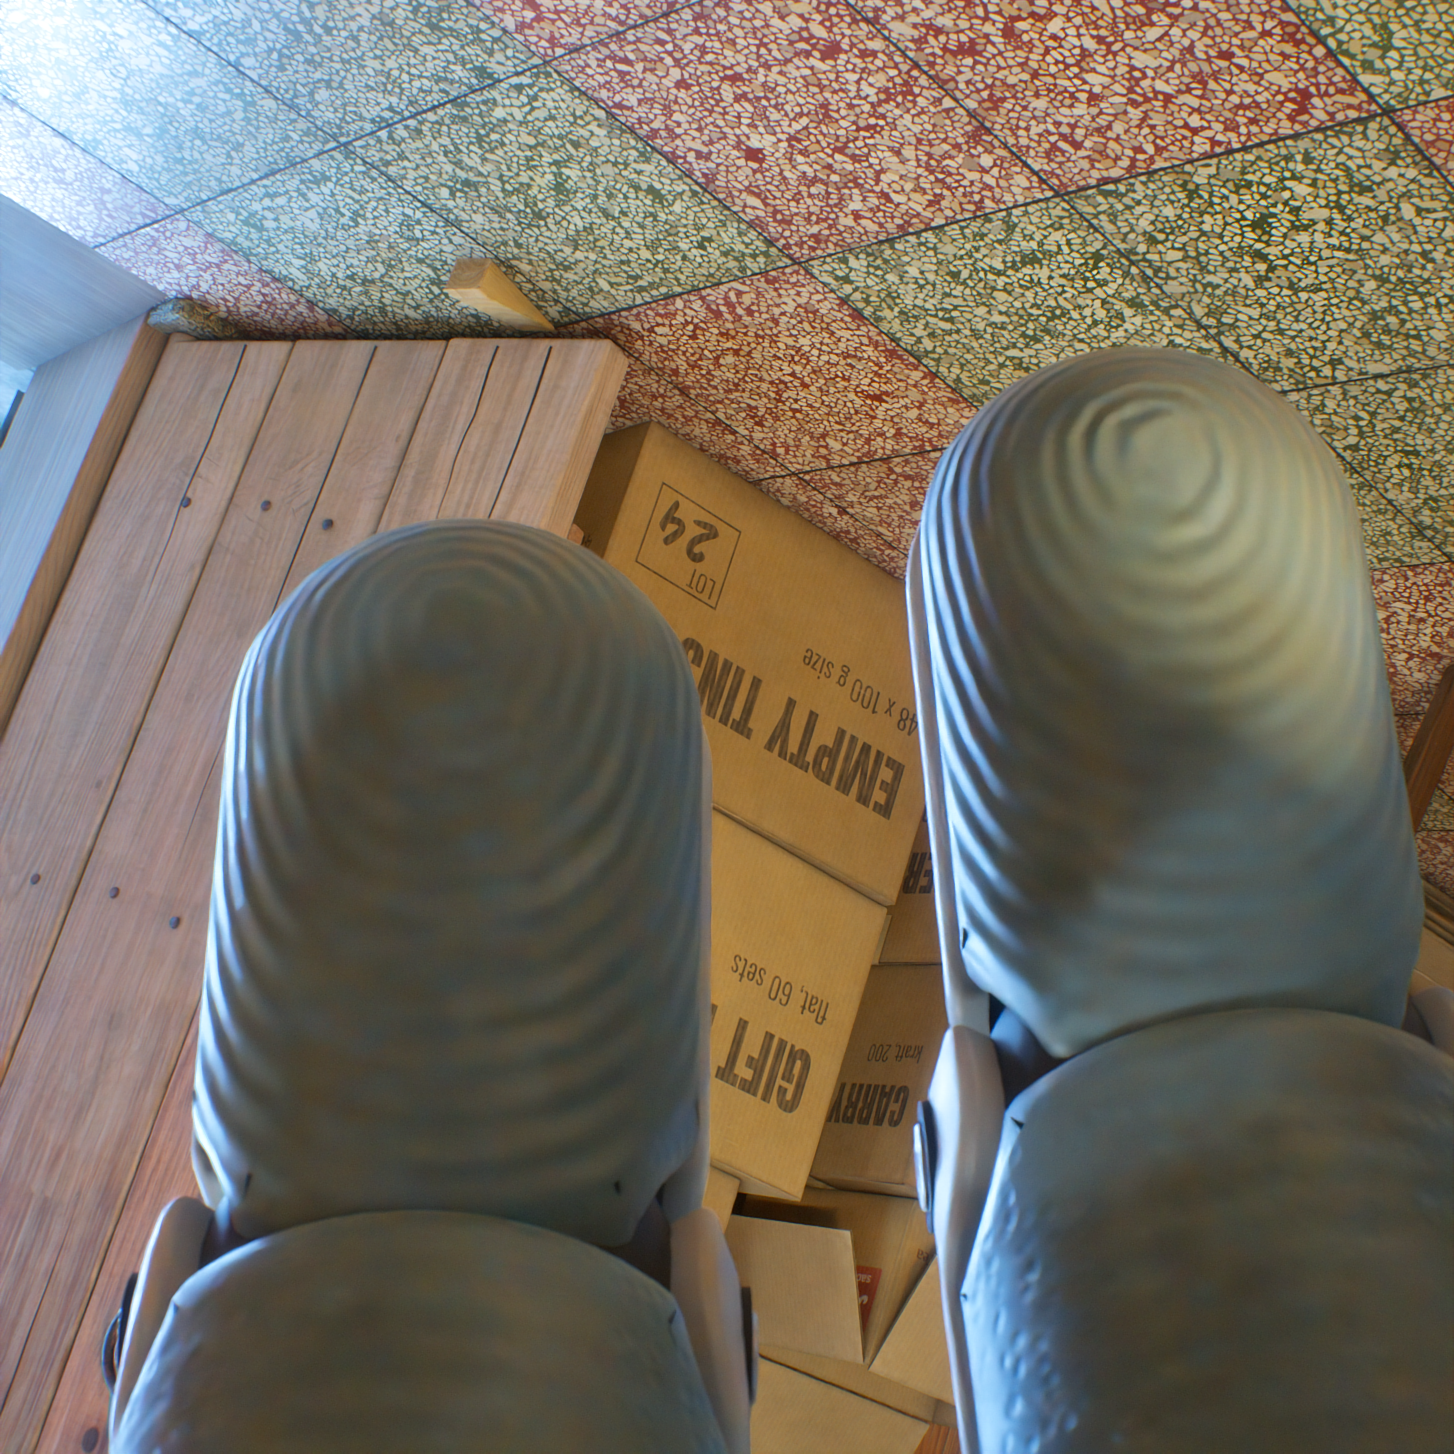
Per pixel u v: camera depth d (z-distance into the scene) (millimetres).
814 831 2611
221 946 64
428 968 61
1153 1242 59
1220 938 65
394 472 2378
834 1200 2874
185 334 2622
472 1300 55
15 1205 2219
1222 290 1962
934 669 73
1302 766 67
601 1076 61
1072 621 69
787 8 1792
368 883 62
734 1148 2535
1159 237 1920
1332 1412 55
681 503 2534
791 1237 2804
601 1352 56
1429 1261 58
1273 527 70
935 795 74
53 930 2339
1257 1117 61
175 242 2476
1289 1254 58
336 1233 57
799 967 2603
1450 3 1557
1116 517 69
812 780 2615
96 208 2458
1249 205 1840
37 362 2868
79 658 2481
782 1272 2822
